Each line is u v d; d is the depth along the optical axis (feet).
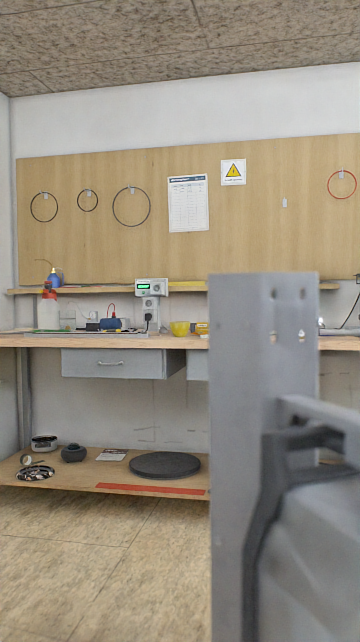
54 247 10.504
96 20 7.642
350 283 9.356
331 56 8.912
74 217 10.374
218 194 9.724
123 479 8.640
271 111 9.485
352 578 2.201
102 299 10.404
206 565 6.993
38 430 10.879
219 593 3.594
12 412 10.729
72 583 6.587
